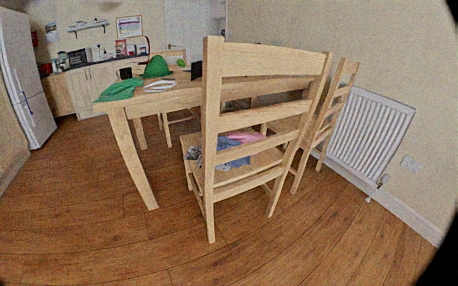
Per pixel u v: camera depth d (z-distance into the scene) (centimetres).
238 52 26.0
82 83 186.7
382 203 59.8
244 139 74.1
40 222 54.4
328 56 34.3
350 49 74.8
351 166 80.0
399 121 47.2
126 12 213.3
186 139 78.8
